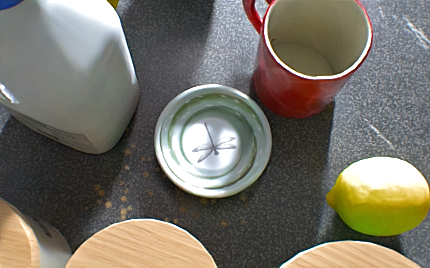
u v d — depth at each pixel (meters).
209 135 0.446
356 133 0.458
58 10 0.295
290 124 0.460
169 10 0.491
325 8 0.415
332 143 0.455
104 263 0.302
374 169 0.394
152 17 0.489
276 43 0.469
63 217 0.433
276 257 0.426
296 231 0.432
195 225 0.432
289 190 0.442
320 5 0.414
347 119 0.462
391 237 0.432
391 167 0.392
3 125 0.455
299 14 0.429
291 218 0.435
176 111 0.444
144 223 0.309
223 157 0.440
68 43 0.303
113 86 0.367
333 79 0.370
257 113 0.438
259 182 0.444
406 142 0.457
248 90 0.469
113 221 0.432
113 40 0.332
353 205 0.392
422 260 0.427
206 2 0.495
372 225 0.390
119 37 0.341
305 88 0.384
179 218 0.434
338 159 0.451
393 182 0.384
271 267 0.420
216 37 0.484
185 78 0.471
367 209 0.386
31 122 0.405
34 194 0.438
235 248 0.427
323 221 0.435
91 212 0.434
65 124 0.362
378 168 0.394
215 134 0.446
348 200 0.395
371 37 0.380
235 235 0.430
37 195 0.438
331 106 0.465
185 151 0.441
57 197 0.438
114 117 0.403
